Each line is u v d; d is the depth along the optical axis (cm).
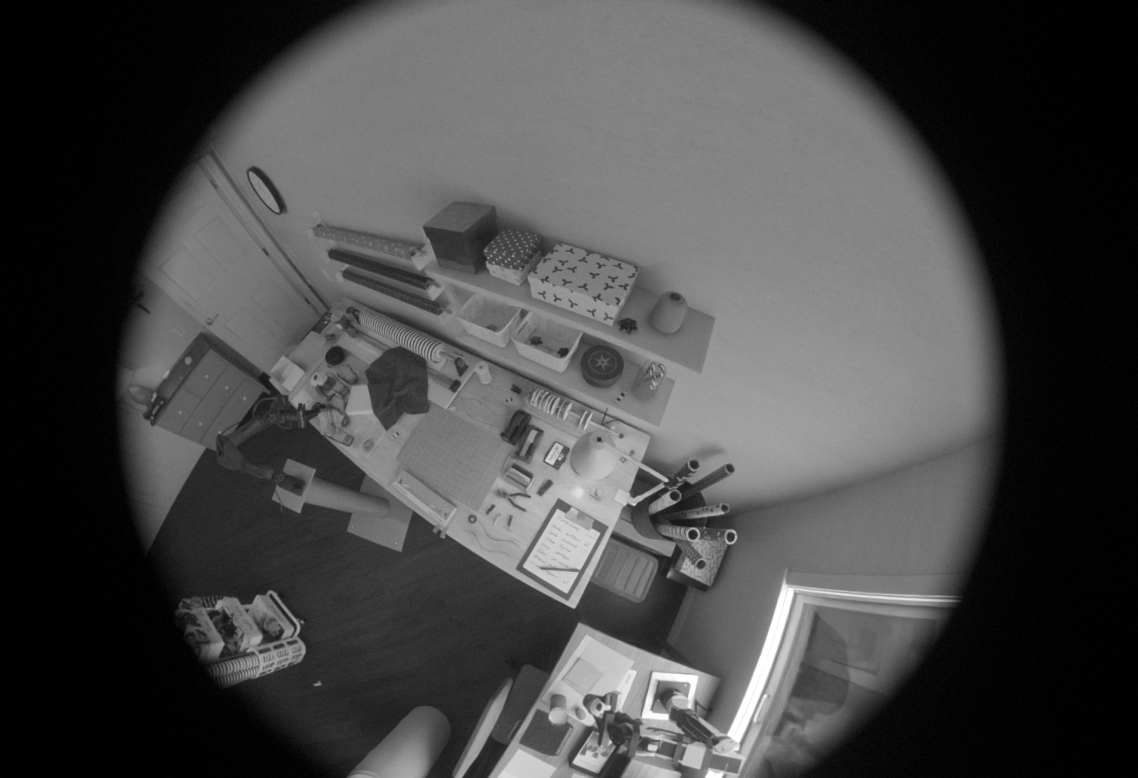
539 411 123.7
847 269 35.9
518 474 109.5
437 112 45.2
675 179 40.9
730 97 26.5
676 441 118.6
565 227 60.2
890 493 60.5
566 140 42.9
